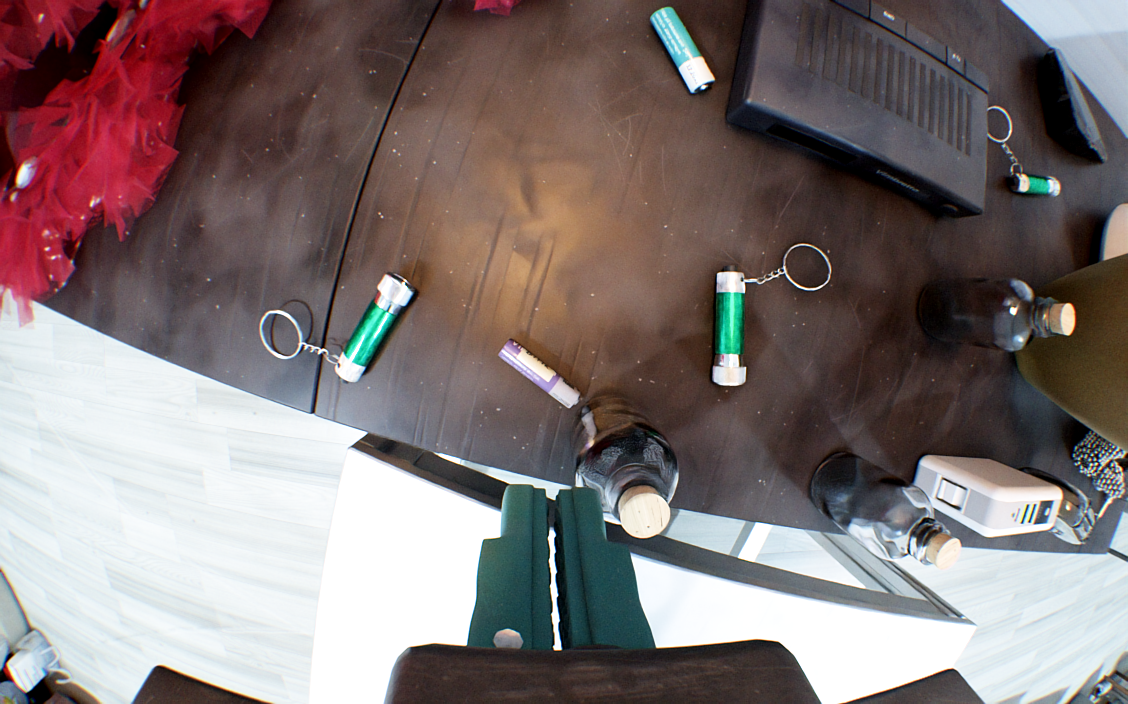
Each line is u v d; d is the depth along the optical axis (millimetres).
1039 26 302
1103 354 187
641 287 235
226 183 185
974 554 1157
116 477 701
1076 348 211
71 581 672
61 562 658
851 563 566
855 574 550
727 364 232
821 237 247
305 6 175
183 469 746
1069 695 1640
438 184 210
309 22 178
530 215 220
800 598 325
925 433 280
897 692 50
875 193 249
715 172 232
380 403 220
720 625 316
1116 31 232
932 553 176
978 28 246
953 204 234
